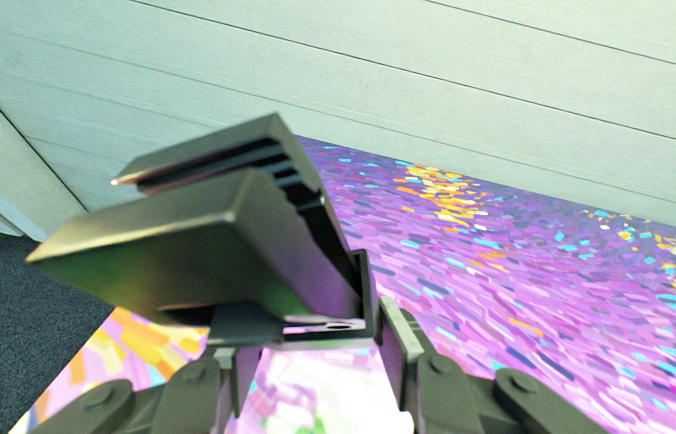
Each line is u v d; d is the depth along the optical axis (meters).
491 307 0.289
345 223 0.346
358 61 0.502
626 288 0.357
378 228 0.352
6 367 0.787
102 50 0.581
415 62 0.486
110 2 0.507
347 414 0.191
